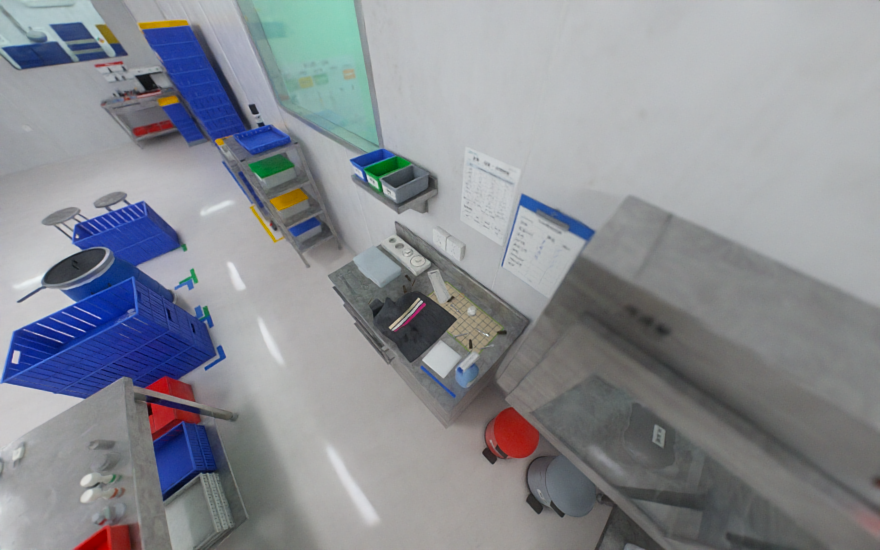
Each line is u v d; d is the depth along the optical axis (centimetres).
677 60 34.5
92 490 68.6
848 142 27.5
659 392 37.0
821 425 25.7
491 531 125.5
